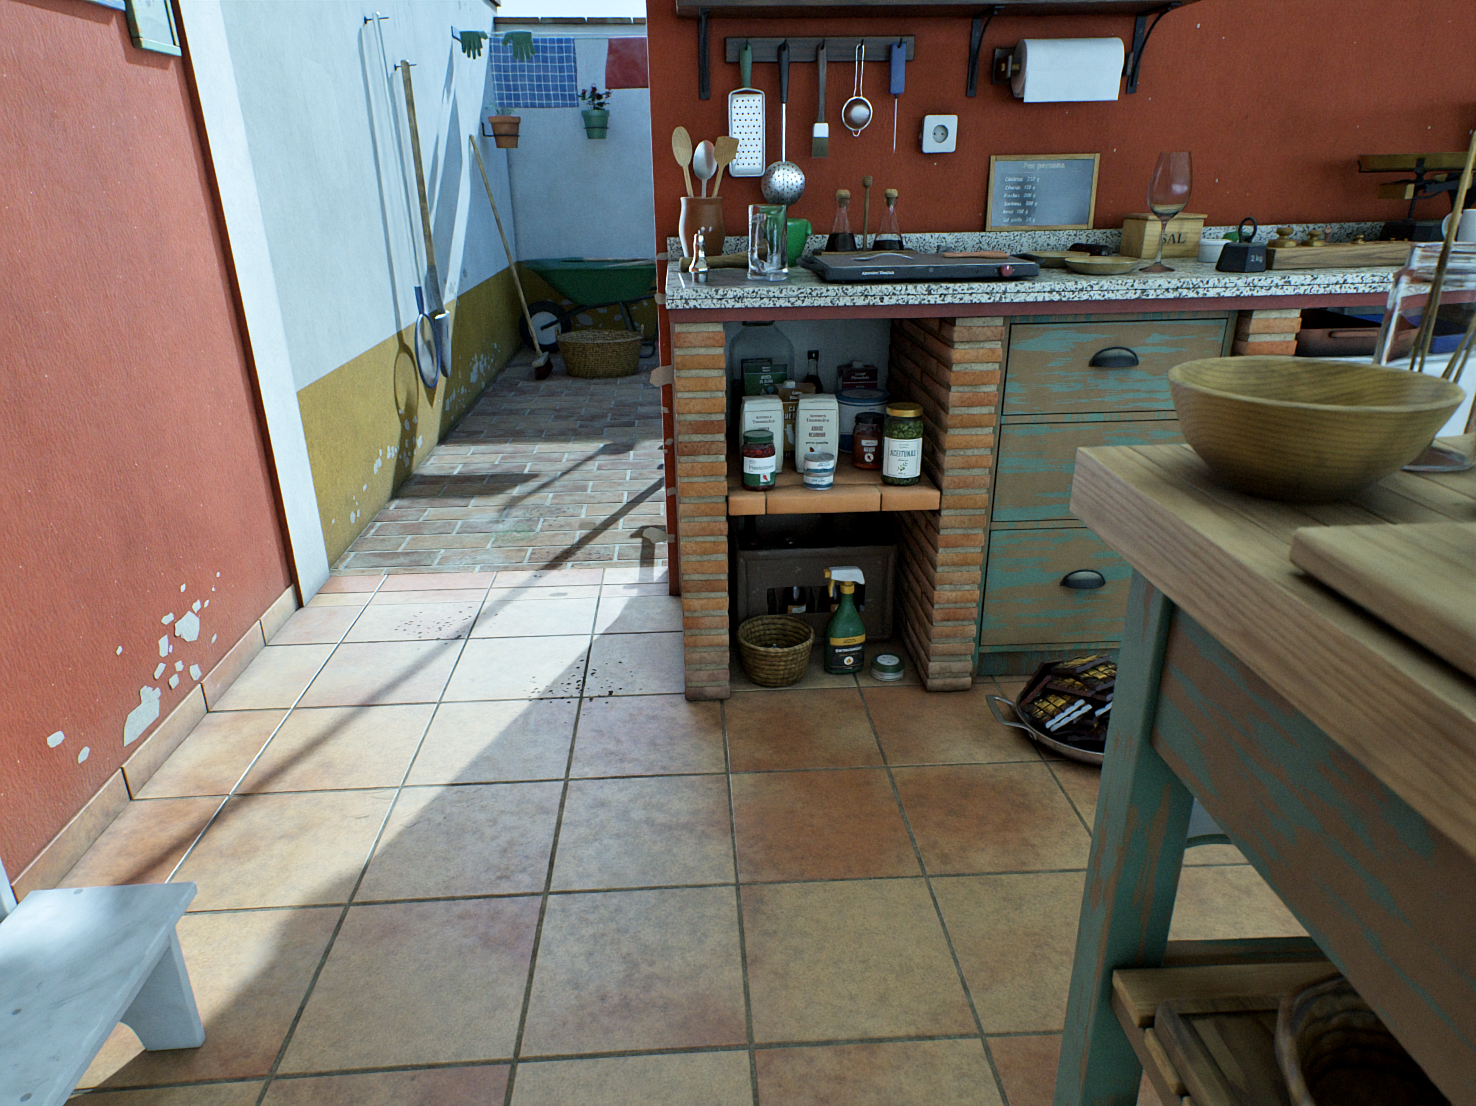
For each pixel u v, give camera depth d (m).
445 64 4.717
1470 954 0.501
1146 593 0.812
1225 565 0.639
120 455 1.902
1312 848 0.621
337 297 3.116
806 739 2.063
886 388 2.564
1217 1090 0.774
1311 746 0.618
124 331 1.932
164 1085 1.314
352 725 2.136
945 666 2.214
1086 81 2.205
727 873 1.676
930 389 2.123
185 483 2.140
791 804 1.854
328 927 1.572
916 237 2.413
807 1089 1.288
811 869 1.683
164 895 1.286
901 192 2.391
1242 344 1.987
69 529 1.742
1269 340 1.975
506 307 6.118
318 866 1.708
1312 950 0.961
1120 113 2.353
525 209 6.463
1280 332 1.966
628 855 1.722
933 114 2.330
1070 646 2.261
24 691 1.617
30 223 1.673
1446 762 0.462
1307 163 2.422
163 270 2.084
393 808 1.860
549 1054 1.343
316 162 2.982
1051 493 2.112
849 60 2.259
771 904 1.605
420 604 2.724
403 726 2.130
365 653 2.452
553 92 5.228
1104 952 0.923
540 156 6.347
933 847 1.735
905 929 1.551
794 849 1.733
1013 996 1.428
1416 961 0.538
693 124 2.308
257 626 2.454
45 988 1.147
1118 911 0.903
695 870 1.684
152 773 1.970
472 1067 1.326
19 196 1.649
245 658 2.384
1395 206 2.473
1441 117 2.401
